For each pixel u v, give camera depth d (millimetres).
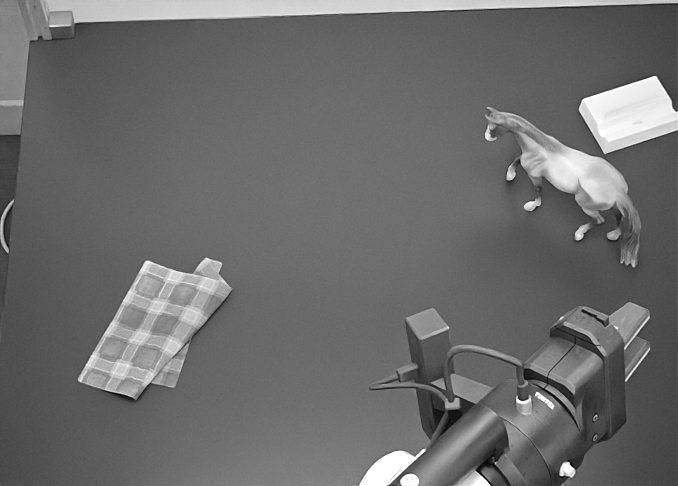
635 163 1716
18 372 1571
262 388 1558
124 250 1655
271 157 1724
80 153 1729
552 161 1577
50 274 1638
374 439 1525
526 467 983
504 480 985
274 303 1615
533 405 1008
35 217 1680
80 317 1607
